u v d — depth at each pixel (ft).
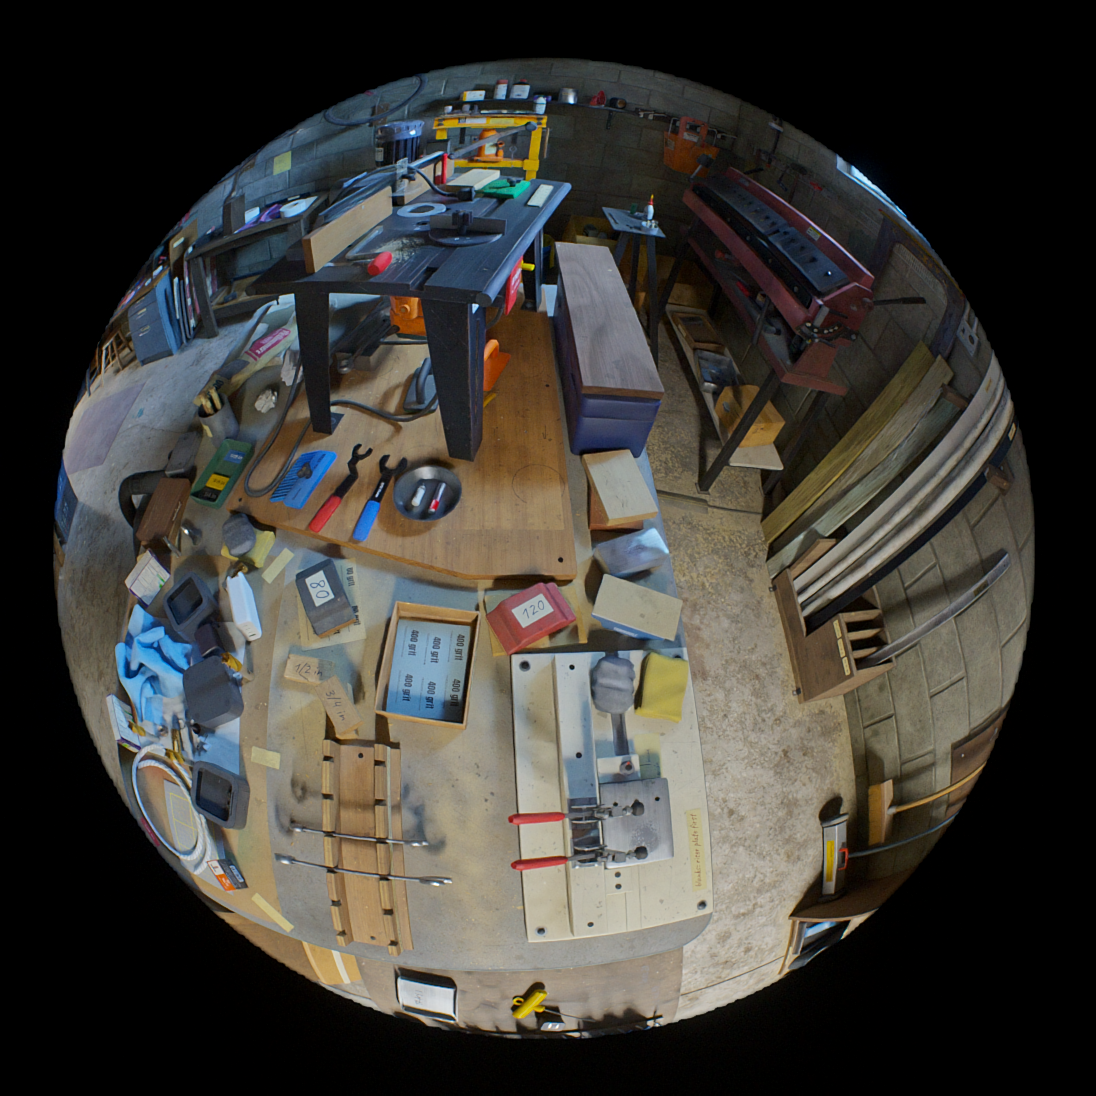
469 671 2.184
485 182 2.548
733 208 5.366
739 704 5.263
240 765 1.776
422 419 2.877
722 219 5.262
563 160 7.142
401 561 2.423
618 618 2.275
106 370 7.616
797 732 5.110
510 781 1.952
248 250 7.660
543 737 2.008
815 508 5.604
